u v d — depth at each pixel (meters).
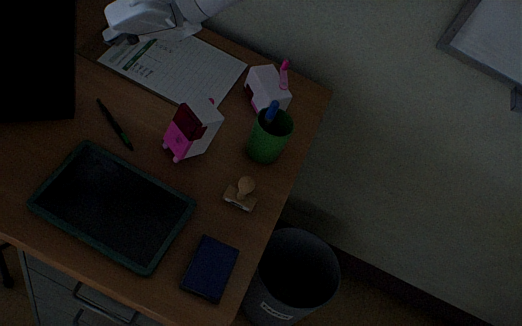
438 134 1.292
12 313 1.466
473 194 1.391
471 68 1.126
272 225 0.987
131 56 1.131
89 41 1.123
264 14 1.226
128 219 0.893
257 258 0.937
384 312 1.824
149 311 0.829
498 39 1.039
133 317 0.917
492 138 1.238
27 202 0.854
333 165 1.513
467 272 1.640
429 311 1.869
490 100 1.165
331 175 1.547
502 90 1.135
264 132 0.989
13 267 1.544
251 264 0.926
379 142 1.384
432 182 1.417
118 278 0.841
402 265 1.739
